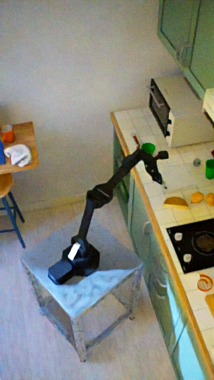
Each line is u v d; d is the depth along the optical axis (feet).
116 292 8.573
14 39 6.966
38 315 8.684
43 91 7.974
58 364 7.959
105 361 8.002
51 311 8.750
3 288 9.124
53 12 6.757
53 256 6.834
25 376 7.788
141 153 6.201
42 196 10.417
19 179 9.733
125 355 8.083
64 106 8.390
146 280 8.573
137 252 9.087
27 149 7.725
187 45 6.068
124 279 6.616
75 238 6.399
